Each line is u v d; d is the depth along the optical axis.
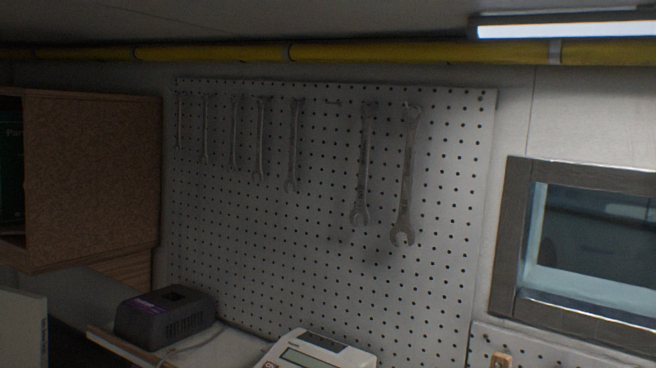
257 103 0.960
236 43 1.035
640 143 0.658
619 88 0.665
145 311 0.990
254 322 1.053
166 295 1.089
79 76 1.361
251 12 0.686
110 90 1.289
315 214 0.940
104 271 1.143
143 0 0.650
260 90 0.987
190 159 1.118
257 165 0.977
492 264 0.781
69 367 1.313
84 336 1.442
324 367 0.829
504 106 0.749
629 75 0.658
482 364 0.786
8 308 1.215
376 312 0.885
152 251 1.253
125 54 1.135
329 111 0.902
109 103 1.061
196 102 1.091
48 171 0.974
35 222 0.967
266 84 0.977
